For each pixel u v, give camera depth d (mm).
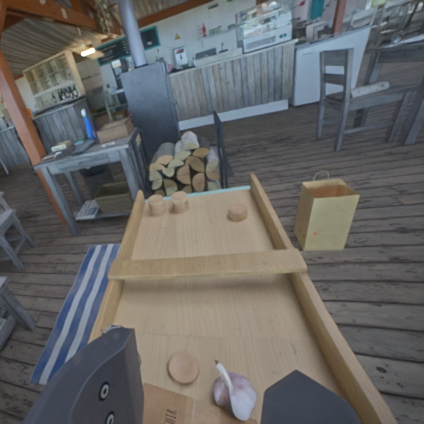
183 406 315
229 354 358
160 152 1729
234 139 3047
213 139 3273
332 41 2851
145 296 518
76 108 4420
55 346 1283
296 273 391
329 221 1147
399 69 3413
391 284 1000
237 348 362
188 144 1564
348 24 5415
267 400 72
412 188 1420
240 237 573
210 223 657
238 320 401
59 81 6352
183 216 726
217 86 3514
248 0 4307
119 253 592
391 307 929
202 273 442
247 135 3030
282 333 356
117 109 6274
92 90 7845
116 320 487
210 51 3457
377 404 233
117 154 1700
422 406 696
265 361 332
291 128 2795
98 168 2420
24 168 5397
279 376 312
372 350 836
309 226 1201
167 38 5050
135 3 4725
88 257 1903
